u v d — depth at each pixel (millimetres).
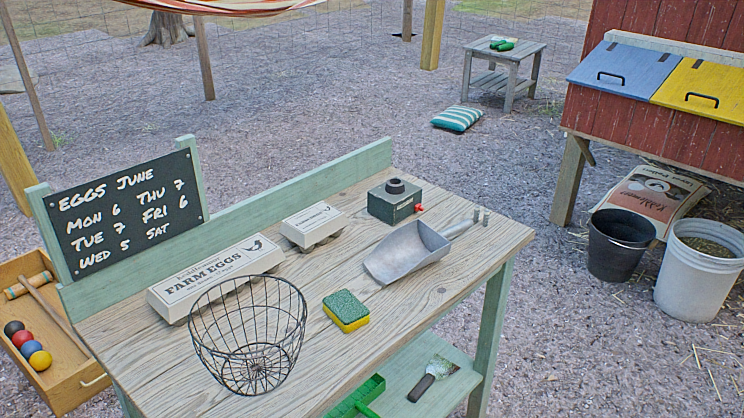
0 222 2996
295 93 4704
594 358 2193
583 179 3443
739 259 2144
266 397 987
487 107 4457
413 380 1694
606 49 2299
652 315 2404
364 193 1600
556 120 4223
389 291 1233
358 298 1213
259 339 1107
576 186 2881
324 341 1103
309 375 1030
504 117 4282
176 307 1095
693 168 2051
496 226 1458
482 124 4164
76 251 1072
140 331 1129
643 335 2302
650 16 2278
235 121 4187
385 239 1314
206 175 3460
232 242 1374
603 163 3630
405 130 4062
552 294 2518
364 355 1072
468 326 2341
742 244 2290
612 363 2171
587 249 2815
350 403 1616
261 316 1163
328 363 1055
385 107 4445
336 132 4025
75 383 1939
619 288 2557
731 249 2348
